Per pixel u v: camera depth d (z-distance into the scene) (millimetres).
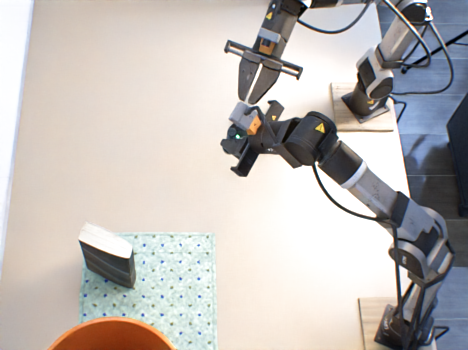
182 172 1665
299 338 1492
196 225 1602
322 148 1091
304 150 1088
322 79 1814
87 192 1627
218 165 1679
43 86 1759
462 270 2559
